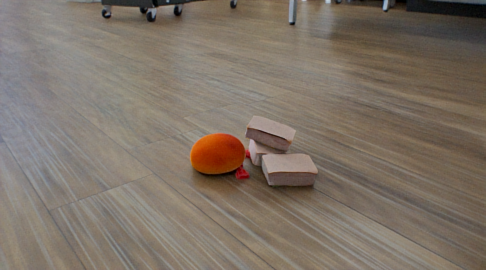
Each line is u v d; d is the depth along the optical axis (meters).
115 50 1.703
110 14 2.652
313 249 0.525
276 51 1.670
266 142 0.716
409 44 1.799
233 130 0.893
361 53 1.628
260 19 2.586
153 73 1.350
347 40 1.894
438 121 0.939
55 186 0.674
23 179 0.696
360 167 0.732
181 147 0.813
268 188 0.665
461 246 0.529
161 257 0.512
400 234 0.553
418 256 0.512
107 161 0.757
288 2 3.636
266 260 0.506
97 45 1.807
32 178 0.699
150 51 1.681
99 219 0.587
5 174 0.713
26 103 1.070
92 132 0.886
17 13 2.956
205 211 0.605
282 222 0.579
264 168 0.679
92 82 1.253
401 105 1.043
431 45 1.776
